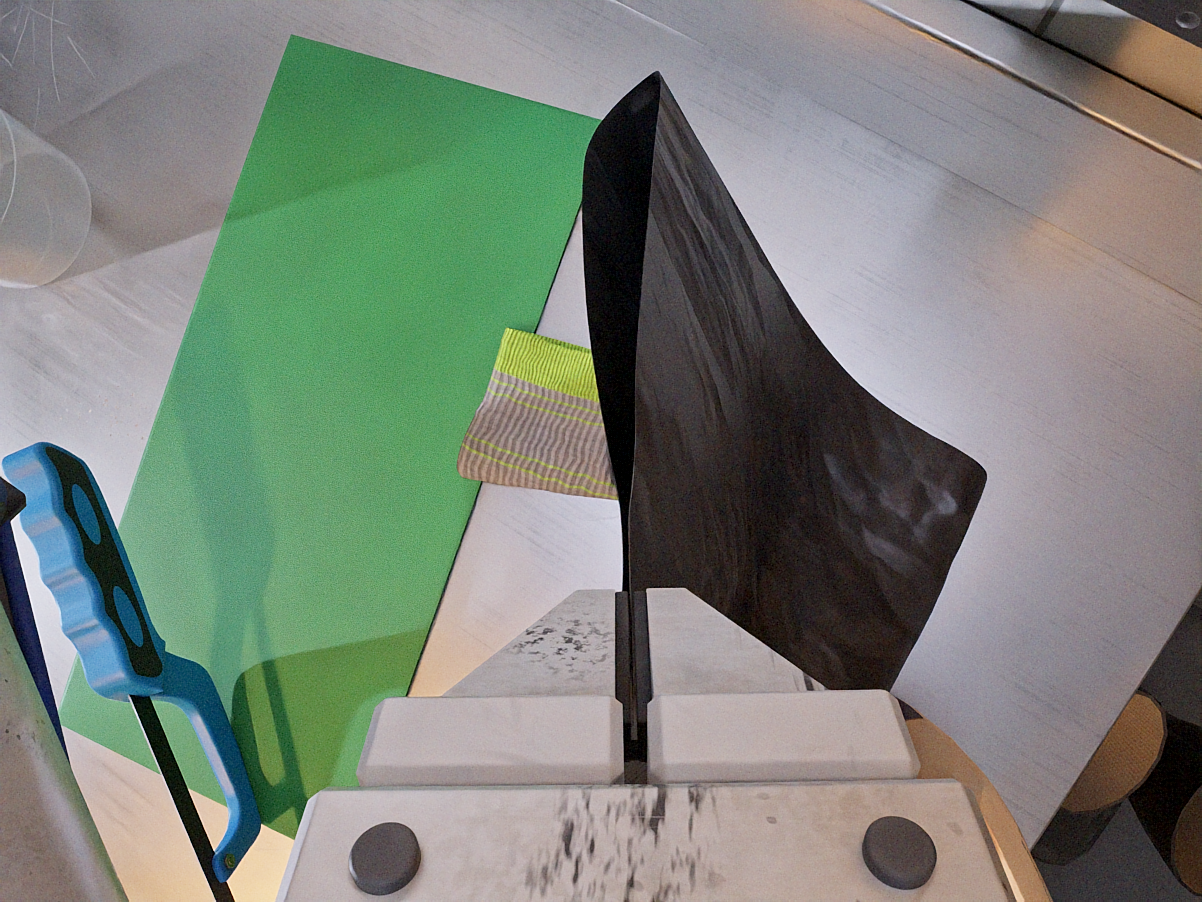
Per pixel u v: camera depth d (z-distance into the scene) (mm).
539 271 444
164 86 492
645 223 331
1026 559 402
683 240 258
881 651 369
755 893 68
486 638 445
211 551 469
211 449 472
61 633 489
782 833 72
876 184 421
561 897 68
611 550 436
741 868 70
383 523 453
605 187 306
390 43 469
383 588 451
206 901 466
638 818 74
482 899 68
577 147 444
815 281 424
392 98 462
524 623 442
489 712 93
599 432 426
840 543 380
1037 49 316
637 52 445
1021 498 404
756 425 328
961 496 387
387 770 87
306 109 471
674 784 78
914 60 345
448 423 449
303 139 471
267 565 463
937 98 361
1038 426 404
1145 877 1198
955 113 364
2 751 153
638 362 175
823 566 374
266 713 460
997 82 327
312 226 467
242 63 484
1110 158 330
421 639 447
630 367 238
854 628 367
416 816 74
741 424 295
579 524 440
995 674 402
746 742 89
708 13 404
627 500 175
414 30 467
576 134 444
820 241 425
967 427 409
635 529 144
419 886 69
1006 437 406
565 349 437
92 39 502
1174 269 378
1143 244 374
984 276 411
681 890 68
